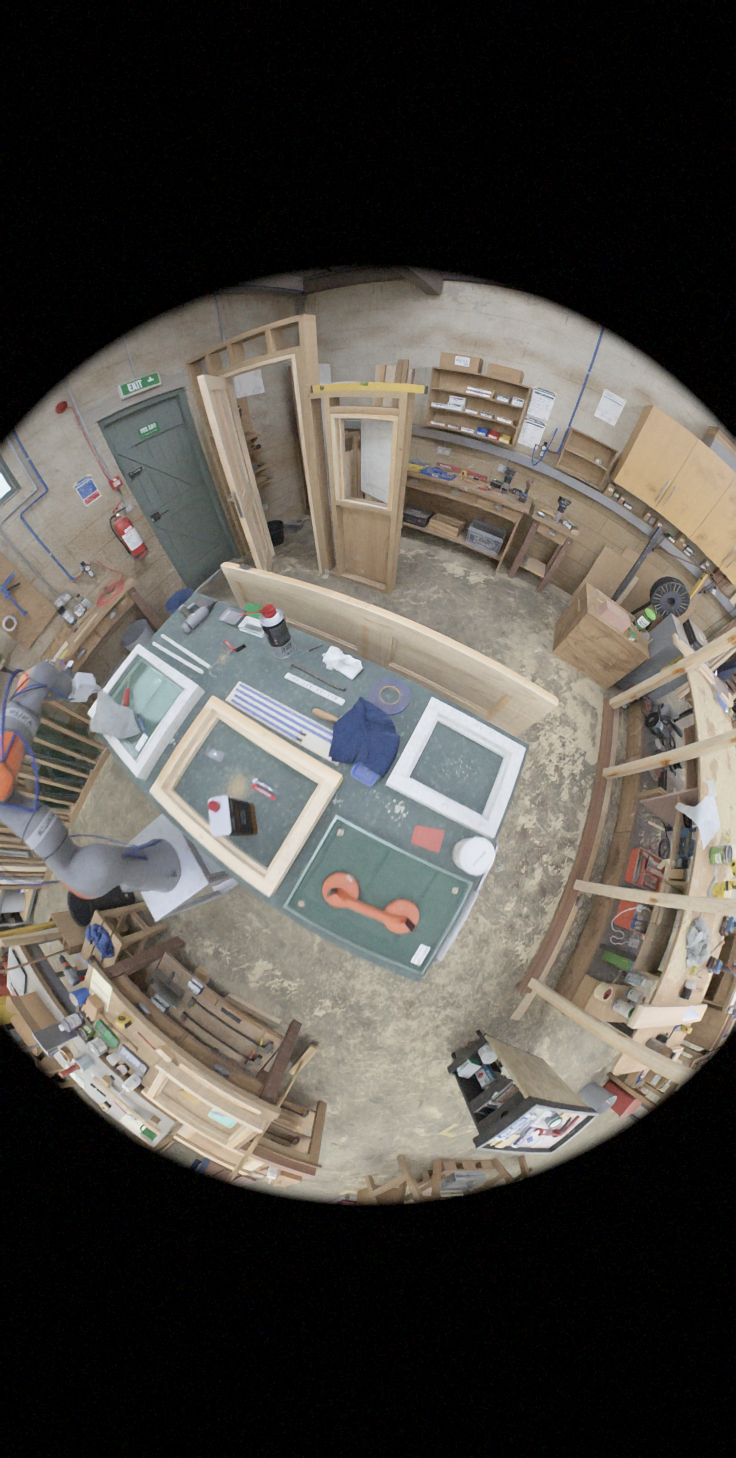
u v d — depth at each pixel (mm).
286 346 863
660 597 1504
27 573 716
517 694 1051
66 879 411
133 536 1282
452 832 810
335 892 682
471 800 847
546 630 2275
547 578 2282
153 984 949
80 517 865
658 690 1746
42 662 465
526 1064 701
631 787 1559
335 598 1132
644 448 668
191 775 856
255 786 841
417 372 1117
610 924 1115
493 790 843
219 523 2136
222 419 889
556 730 1878
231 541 2373
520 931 1352
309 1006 1167
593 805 1614
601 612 1574
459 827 815
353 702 966
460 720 901
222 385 720
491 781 870
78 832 1458
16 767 322
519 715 1158
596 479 1291
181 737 907
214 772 863
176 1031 600
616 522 1506
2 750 273
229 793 839
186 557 2057
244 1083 506
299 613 1402
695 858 682
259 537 1981
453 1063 877
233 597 2354
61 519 741
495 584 2489
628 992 763
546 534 1891
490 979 1233
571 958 1205
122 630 1760
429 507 2550
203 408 976
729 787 804
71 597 1134
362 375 1270
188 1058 474
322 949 1331
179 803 795
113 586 1343
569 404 826
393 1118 730
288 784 857
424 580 2444
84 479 699
